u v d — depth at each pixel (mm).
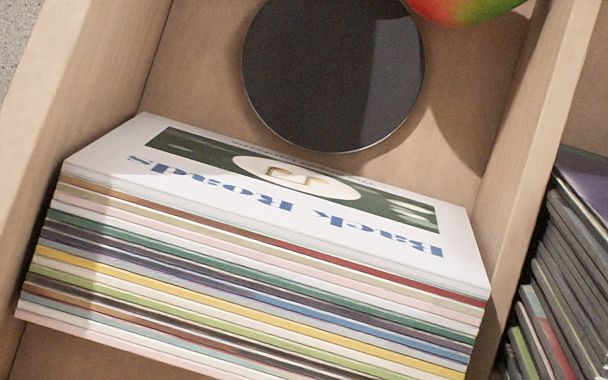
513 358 558
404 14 718
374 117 717
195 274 539
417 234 607
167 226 541
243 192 585
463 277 546
